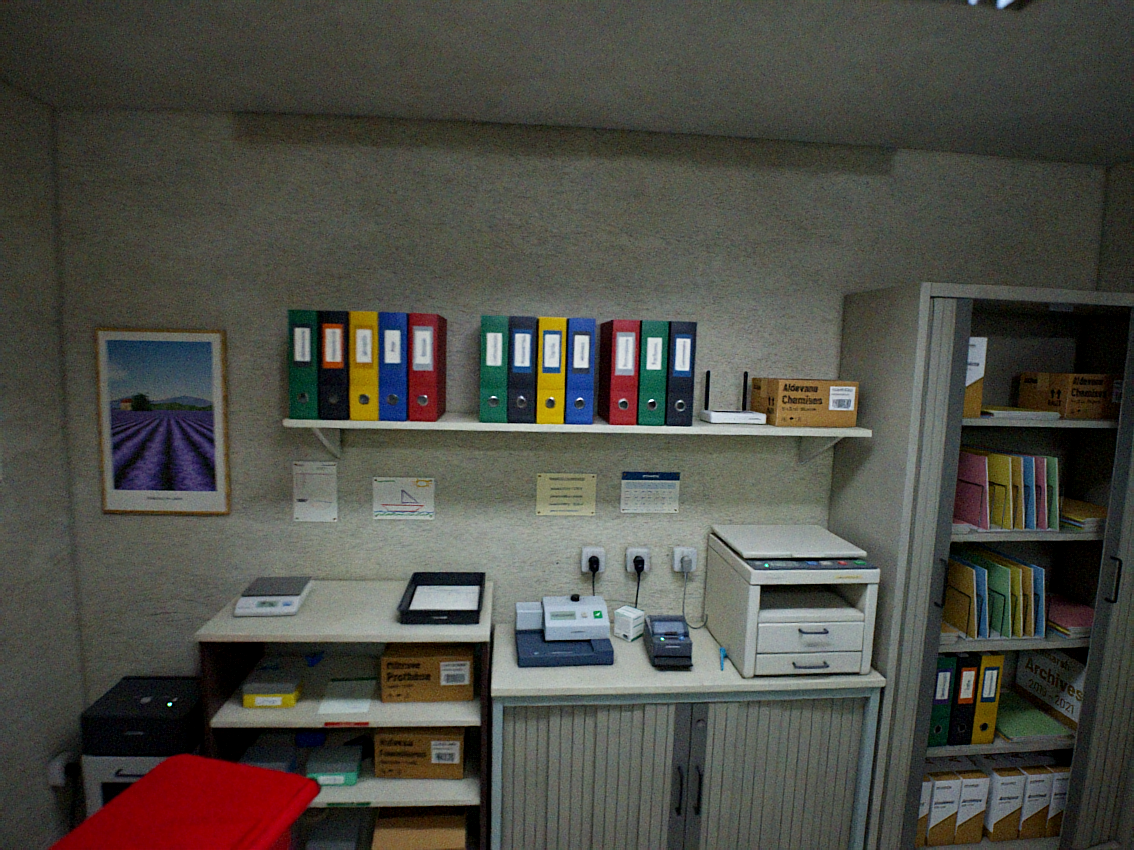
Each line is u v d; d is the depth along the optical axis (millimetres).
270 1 1348
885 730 1936
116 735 1906
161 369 2048
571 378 1874
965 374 1831
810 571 1862
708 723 1891
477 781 1948
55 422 2007
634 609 2173
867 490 2051
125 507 2087
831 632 1891
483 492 2191
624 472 2219
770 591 2077
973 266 2242
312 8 1377
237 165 2012
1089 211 2255
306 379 1814
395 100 1894
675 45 1512
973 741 2063
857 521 2106
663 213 2136
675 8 1347
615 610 2276
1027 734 2083
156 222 2011
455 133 2055
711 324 2190
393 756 1941
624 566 2261
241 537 2143
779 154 2145
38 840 1917
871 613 1897
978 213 2223
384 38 1511
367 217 2062
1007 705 2266
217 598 2159
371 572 2191
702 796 1913
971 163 2201
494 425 1867
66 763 2002
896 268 2221
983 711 2054
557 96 1839
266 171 2021
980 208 2221
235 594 2162
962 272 2242
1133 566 1962
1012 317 2261
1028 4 1126
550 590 2249
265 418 2106
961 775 2085
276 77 1739
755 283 2187
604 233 2128
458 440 2165
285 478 2133
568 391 1878
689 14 1369
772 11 1343
